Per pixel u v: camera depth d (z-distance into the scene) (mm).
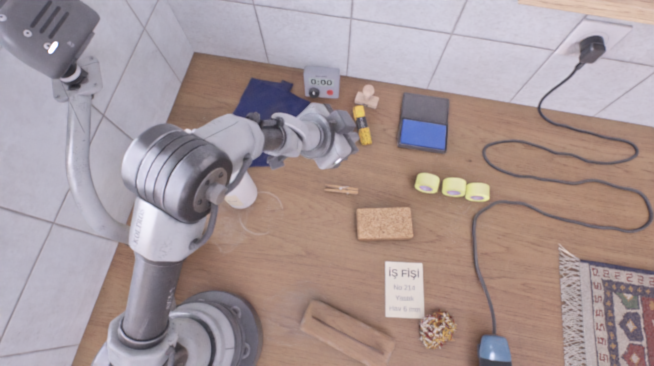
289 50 806
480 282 686
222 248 710
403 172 765
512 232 719
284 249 709
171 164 249
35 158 493
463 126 803
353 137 583
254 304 673
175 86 824
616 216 730
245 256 704
